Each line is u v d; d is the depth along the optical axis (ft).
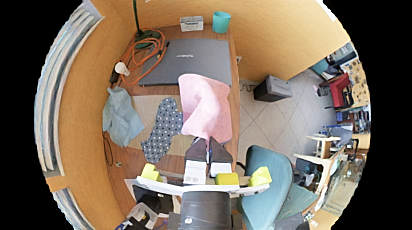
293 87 3.694
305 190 1.512
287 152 3.398
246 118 3.510
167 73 0.987
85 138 0.683
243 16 0.936
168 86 1.048
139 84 0.977
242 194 0.288
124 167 0.953
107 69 0.984
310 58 1.119
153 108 1.015
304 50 1.031
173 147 0.982
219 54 1.017
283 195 0.481
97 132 0.949
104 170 0.967
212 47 1.027
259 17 0.843
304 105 3.623
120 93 0.997
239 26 1.200
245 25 1.137
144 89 1.044
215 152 0.395
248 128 3.479
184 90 0.664
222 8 0.851
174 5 0.778
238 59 2.261
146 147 0.962
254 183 0.307
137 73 1.064
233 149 0.996
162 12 0.886
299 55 1.281
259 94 3.123
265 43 1.447
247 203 1.008
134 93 1.039
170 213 0.195
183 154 0.978
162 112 1.004
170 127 0.985
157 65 0.998
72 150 0.396
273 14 0.643
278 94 2.508
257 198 0.814
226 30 1.090
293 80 3.737
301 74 3.819
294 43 1.036
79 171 0.424
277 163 0.653
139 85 1.003
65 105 0.306
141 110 1.012
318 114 3.610
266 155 0.848
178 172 0.968
